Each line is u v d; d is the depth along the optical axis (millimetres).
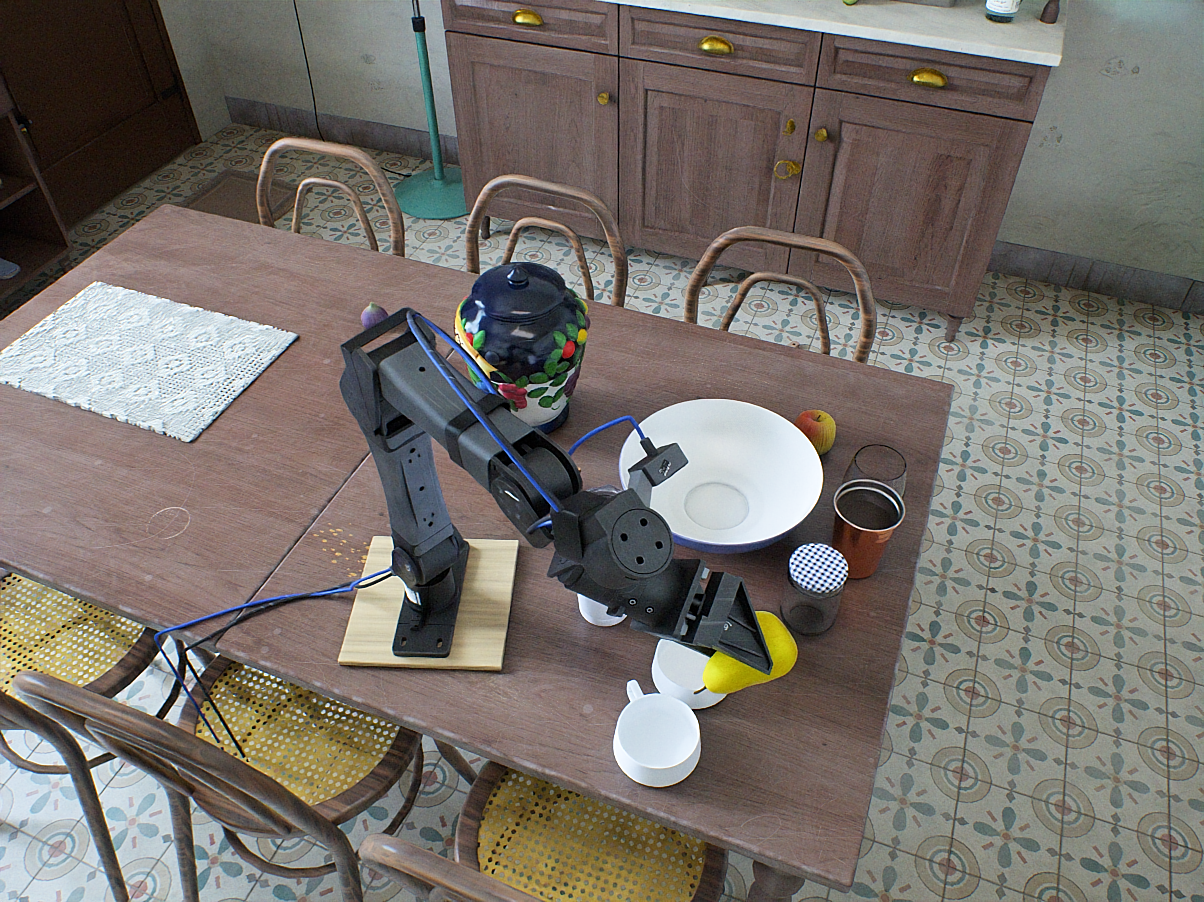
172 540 1352
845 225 2727
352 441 1498
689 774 1096
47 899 1717
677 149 2765
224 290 1798
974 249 2625
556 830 1356
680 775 1075
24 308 1762
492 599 1264
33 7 3021
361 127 3757
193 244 1916
